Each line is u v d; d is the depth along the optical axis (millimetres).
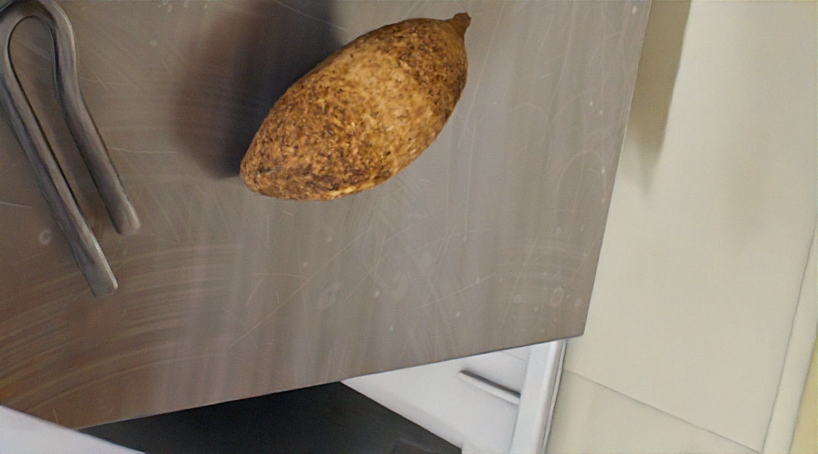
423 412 1467
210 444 1714
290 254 817
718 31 1281
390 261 870
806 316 1233
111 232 735
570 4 921
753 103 1265
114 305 747
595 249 997
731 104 1276
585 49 940
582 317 1006
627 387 1343
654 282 1324
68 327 732
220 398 809
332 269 841
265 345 821
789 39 1245
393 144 758
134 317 757
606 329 1353
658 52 1314
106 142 721
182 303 776
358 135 749
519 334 966
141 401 773
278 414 1820
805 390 1226
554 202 957
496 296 941
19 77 681
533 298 967
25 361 720
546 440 1389
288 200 807
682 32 1300
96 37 703
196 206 766
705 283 1296
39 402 731
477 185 904
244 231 792
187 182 759
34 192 701
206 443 1714
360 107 750
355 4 804
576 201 972
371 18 815
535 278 963
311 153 749
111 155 724
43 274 715
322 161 750
